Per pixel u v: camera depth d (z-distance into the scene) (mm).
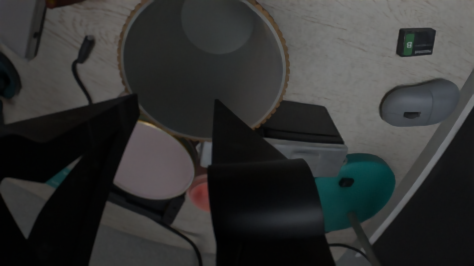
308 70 289
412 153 386
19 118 151
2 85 124
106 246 187
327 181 307
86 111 58
